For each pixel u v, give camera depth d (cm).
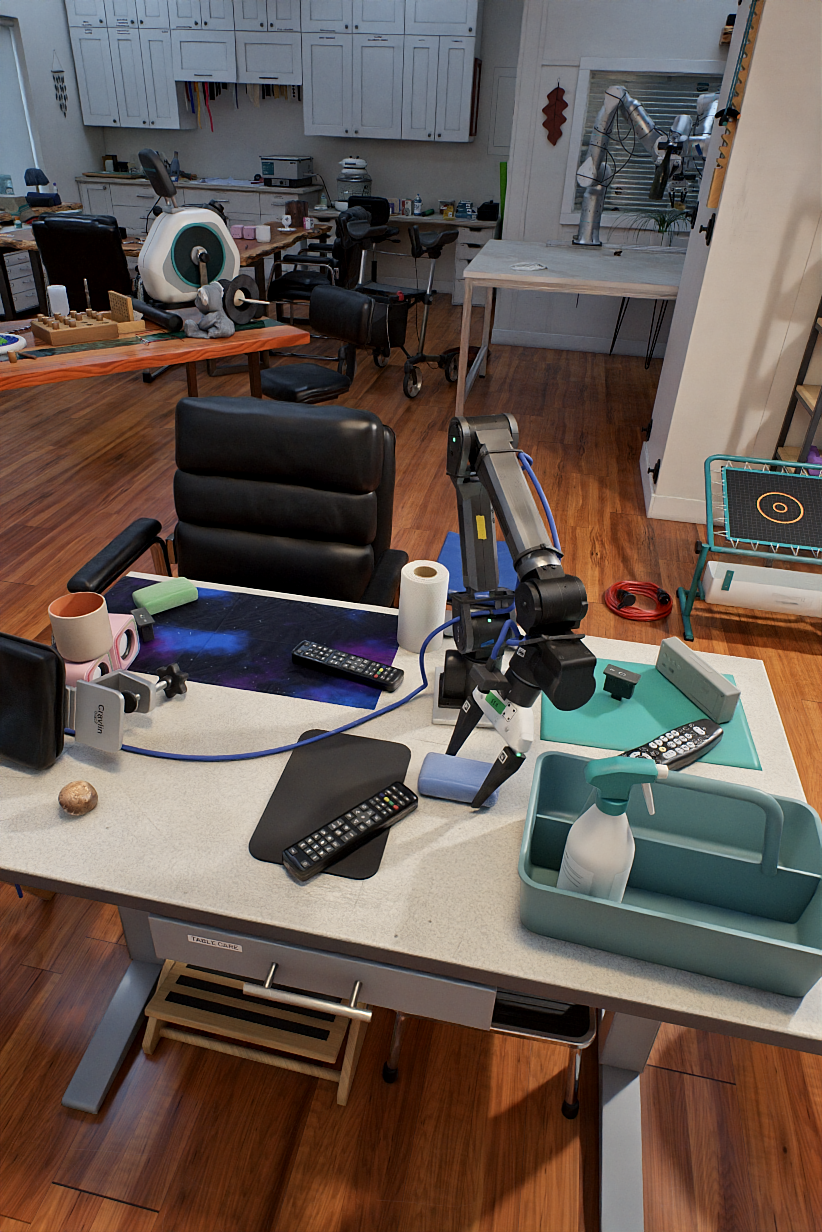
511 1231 127.2
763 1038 81.9
